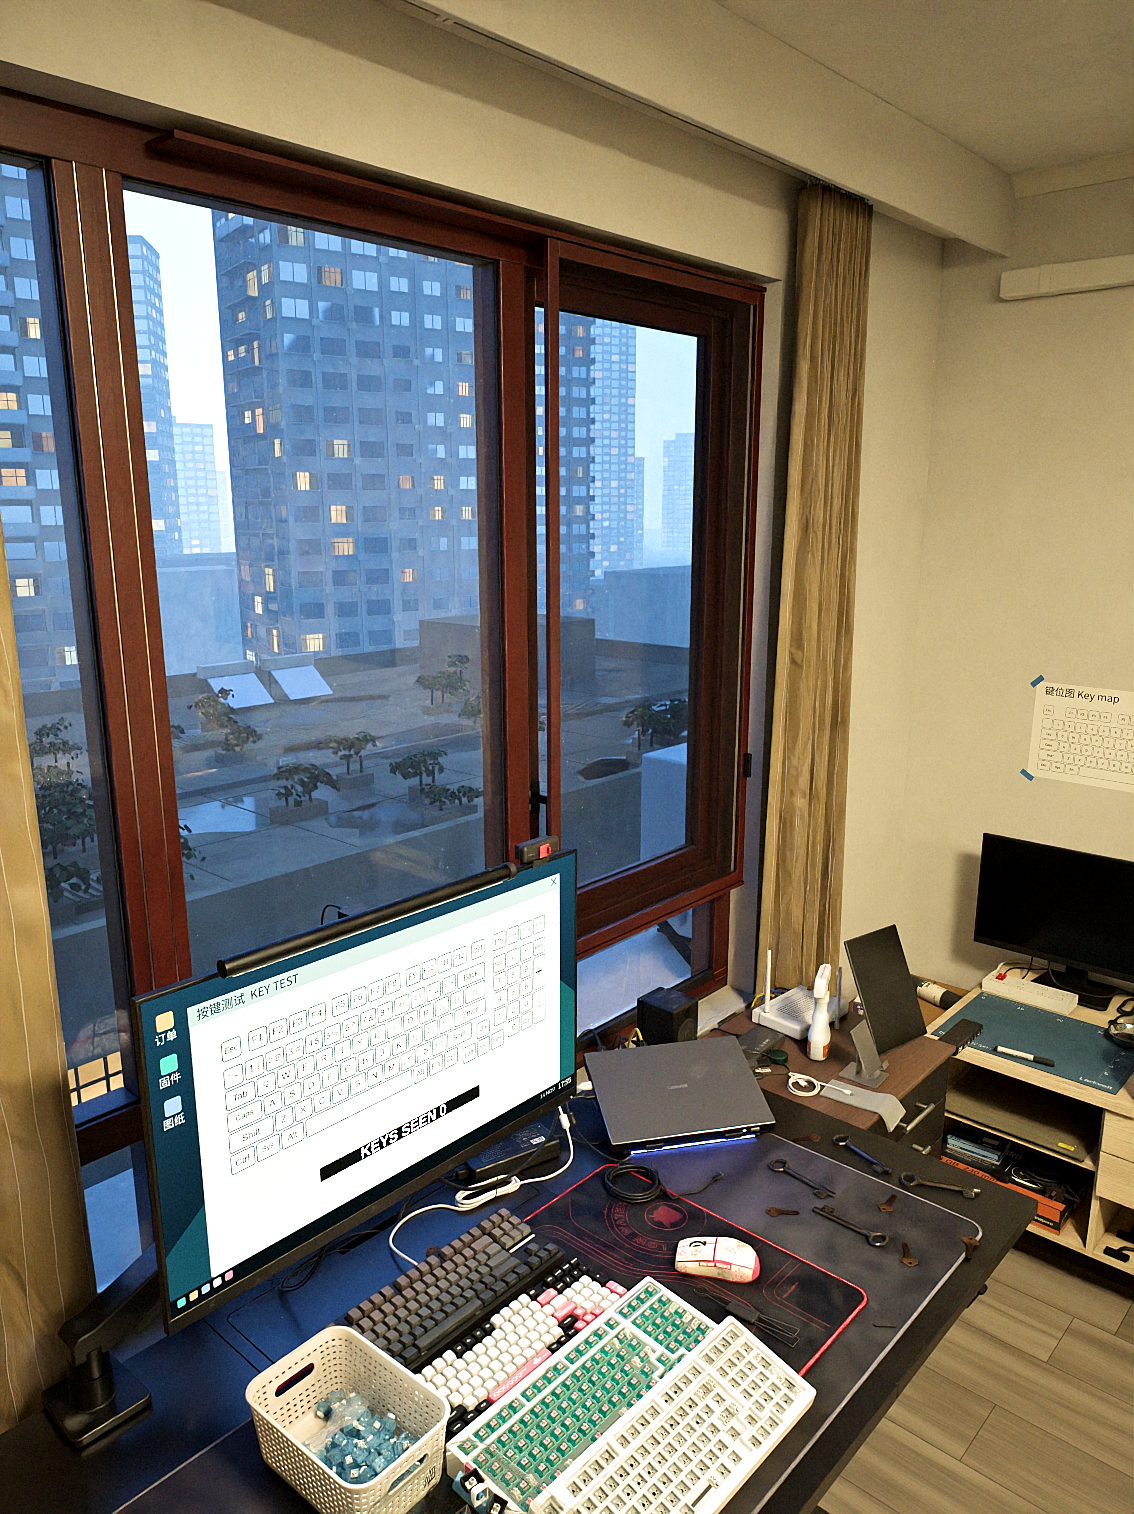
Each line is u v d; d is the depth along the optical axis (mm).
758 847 2758
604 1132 2008
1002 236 2832
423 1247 1698
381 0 1569
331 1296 1593
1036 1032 2763
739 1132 1969
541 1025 1683
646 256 2101
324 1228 1416
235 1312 1562
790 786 2653
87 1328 1361
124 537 1495
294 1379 1433
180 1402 1405
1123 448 2789
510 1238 1651
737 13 1891
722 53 1880
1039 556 2973
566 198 1915
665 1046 2123
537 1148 1903
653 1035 2206
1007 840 3011
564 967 1703
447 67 1685
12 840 1290
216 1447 1334
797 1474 1299
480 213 1783
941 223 2571
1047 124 2445
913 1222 1751
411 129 1654
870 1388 1426
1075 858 2895
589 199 1958
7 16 1230
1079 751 2991
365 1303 1508
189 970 1679
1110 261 2681
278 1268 1368
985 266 2937
